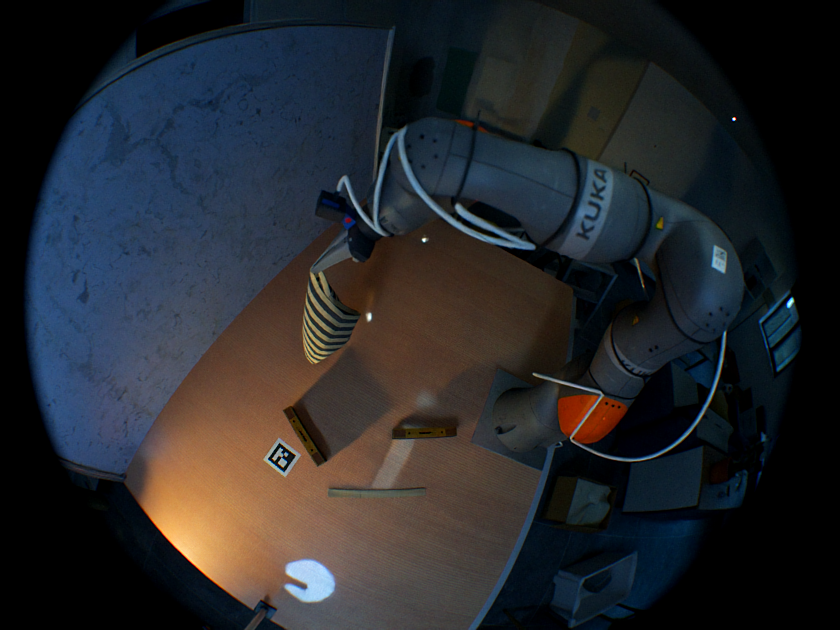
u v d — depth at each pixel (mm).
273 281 998
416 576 501
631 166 2317
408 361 911
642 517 1025
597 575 777
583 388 432
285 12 1006
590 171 229
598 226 236
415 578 497
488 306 1113
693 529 891
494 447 762
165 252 486
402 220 353
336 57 630
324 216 357
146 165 329
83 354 286
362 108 934
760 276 1534
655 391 1263
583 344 2016
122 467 407
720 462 606
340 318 629
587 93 2001
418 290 1097
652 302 275
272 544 484
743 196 1382
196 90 335
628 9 560
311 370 828
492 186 251
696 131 1443
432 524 610
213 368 749
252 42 363
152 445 526
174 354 626
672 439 940
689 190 1986
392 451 728
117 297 376
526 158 236
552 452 786
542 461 746
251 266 849
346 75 729
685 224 212
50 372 162
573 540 1078
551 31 1635
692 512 624
